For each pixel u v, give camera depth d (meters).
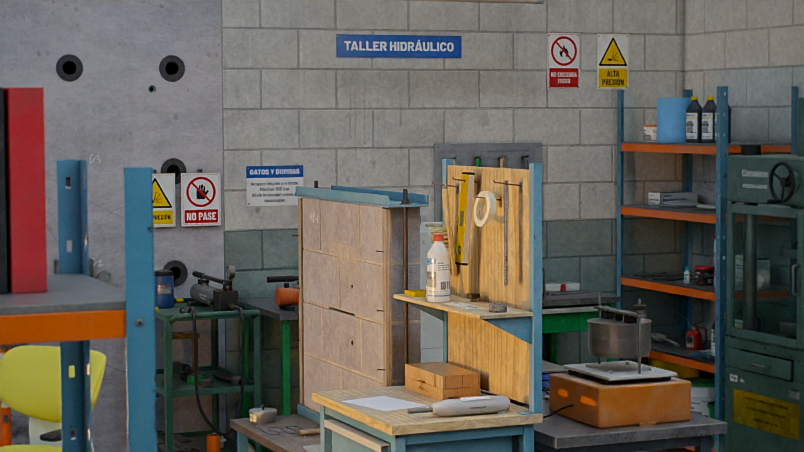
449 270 5.519
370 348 5.939
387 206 5.745
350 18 8.711
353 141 8.755
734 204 8.126
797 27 8.524
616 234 9.384
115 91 8.265
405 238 5.796
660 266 9.504
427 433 5.120
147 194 2.320
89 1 8.191
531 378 5.240
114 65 8.255
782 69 8.649
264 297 8.618
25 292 2.434
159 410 8.440
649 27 9.390
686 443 5.501
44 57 8.124
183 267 8.447
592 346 5.577
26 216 2.428
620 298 8.607
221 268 8.522
